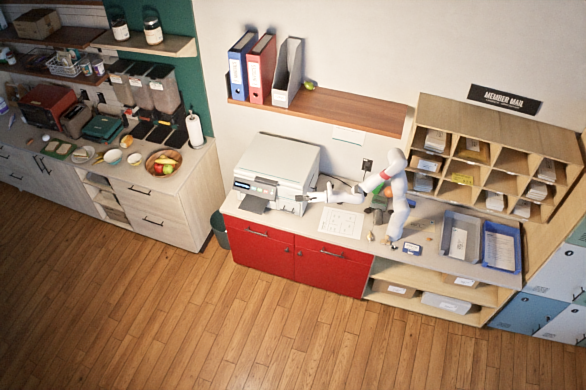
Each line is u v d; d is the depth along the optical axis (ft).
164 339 9.128
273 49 7.233
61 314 9.410
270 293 10.083
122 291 9.991
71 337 8.992
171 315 9.581
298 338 9.242
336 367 8.738
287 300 9.949
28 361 8.434
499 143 6.118
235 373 8.615
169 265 10.603
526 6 5.295
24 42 8.252
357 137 8.369
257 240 9.140
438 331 9.299
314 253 8.743
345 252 8.321
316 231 8.261
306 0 6.516
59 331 9.075
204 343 9.103
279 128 8.938
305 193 8.207
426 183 7.451
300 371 8.675
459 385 8.323
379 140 8.243
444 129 6.330
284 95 7.063
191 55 7.833
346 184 9.167
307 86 7.569
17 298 9.626
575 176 5.982
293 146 8.614
